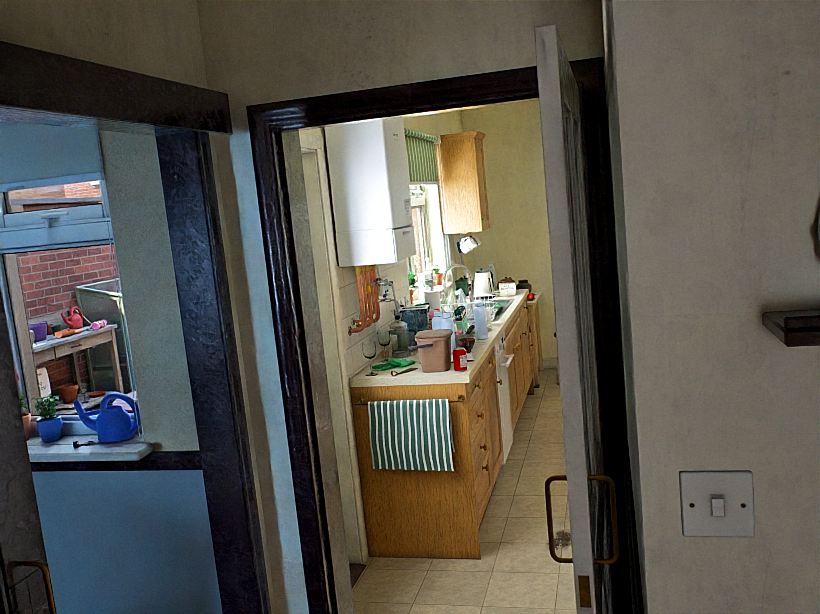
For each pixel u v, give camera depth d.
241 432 2.406
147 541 2.666
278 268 2.377
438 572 3.650
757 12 0.881
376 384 3.721
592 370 2.093
